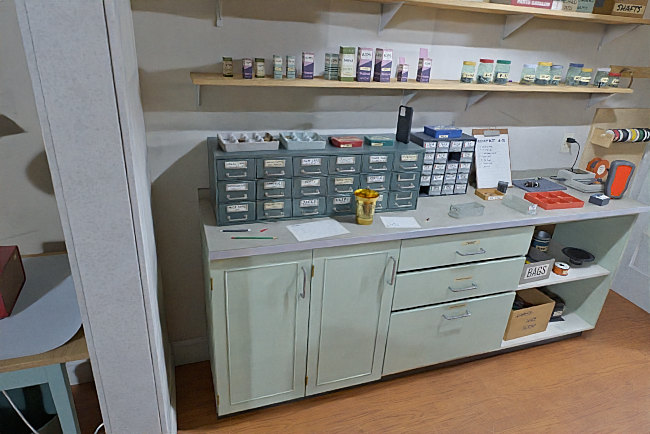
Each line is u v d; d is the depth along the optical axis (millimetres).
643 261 2869
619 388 2213
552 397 2128
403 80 1798
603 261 2398
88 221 916
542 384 2205
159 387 1159
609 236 2352
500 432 1919
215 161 1520
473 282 1970
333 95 1885
